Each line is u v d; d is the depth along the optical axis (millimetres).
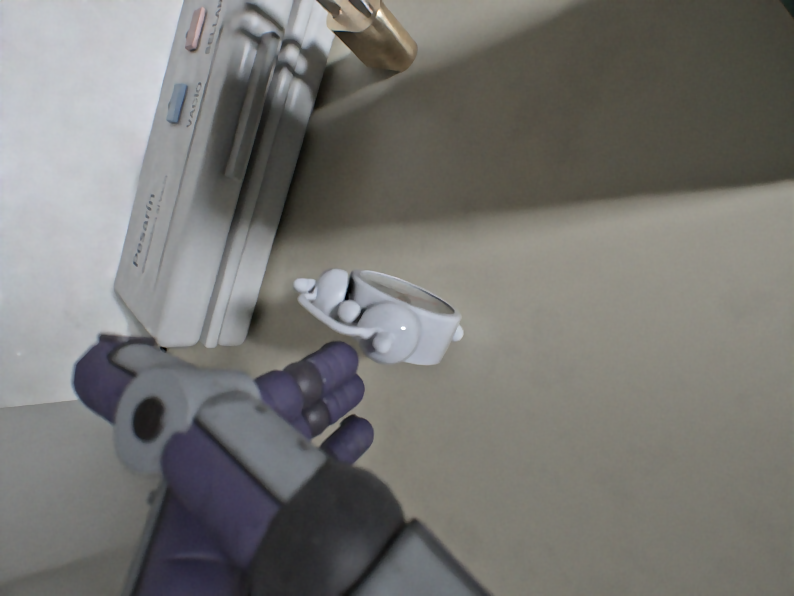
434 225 205
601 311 150
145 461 58
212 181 235
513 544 161
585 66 164
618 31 157
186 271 241
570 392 154
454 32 211
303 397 107
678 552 127
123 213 367
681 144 139
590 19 164
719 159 131
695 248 133
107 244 365
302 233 278
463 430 181
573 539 147
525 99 180
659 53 146
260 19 224
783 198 120
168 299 243
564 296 159
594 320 151
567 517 149
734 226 127
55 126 308
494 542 166
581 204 159
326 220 263
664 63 145
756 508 116
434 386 194
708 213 132
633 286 144
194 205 235
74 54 302
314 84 269
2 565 219
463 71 204
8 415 335
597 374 148
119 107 336
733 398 122
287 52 247
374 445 214
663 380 135
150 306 258
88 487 292
